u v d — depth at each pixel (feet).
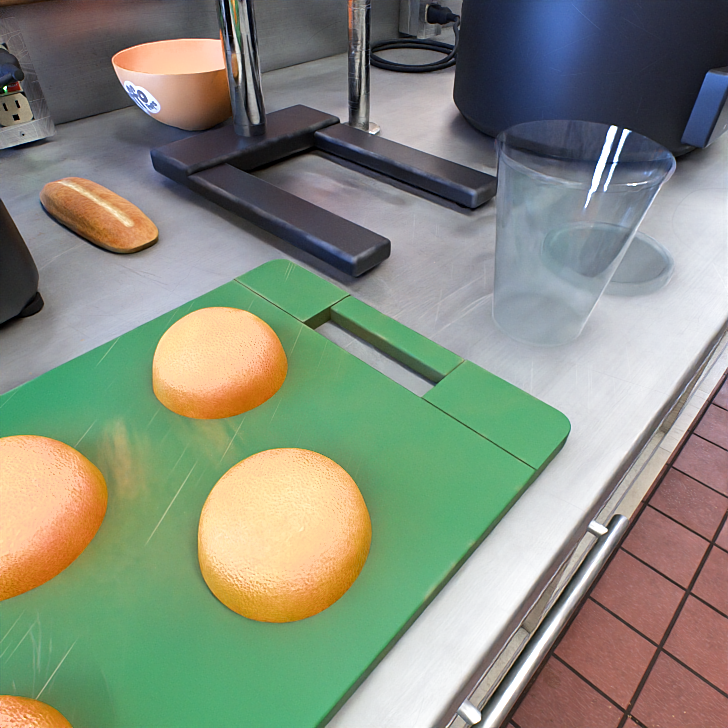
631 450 0.997
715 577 3.990
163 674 0.673
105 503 0.844
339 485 0.768
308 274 1.331
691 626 3.728
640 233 1.585
